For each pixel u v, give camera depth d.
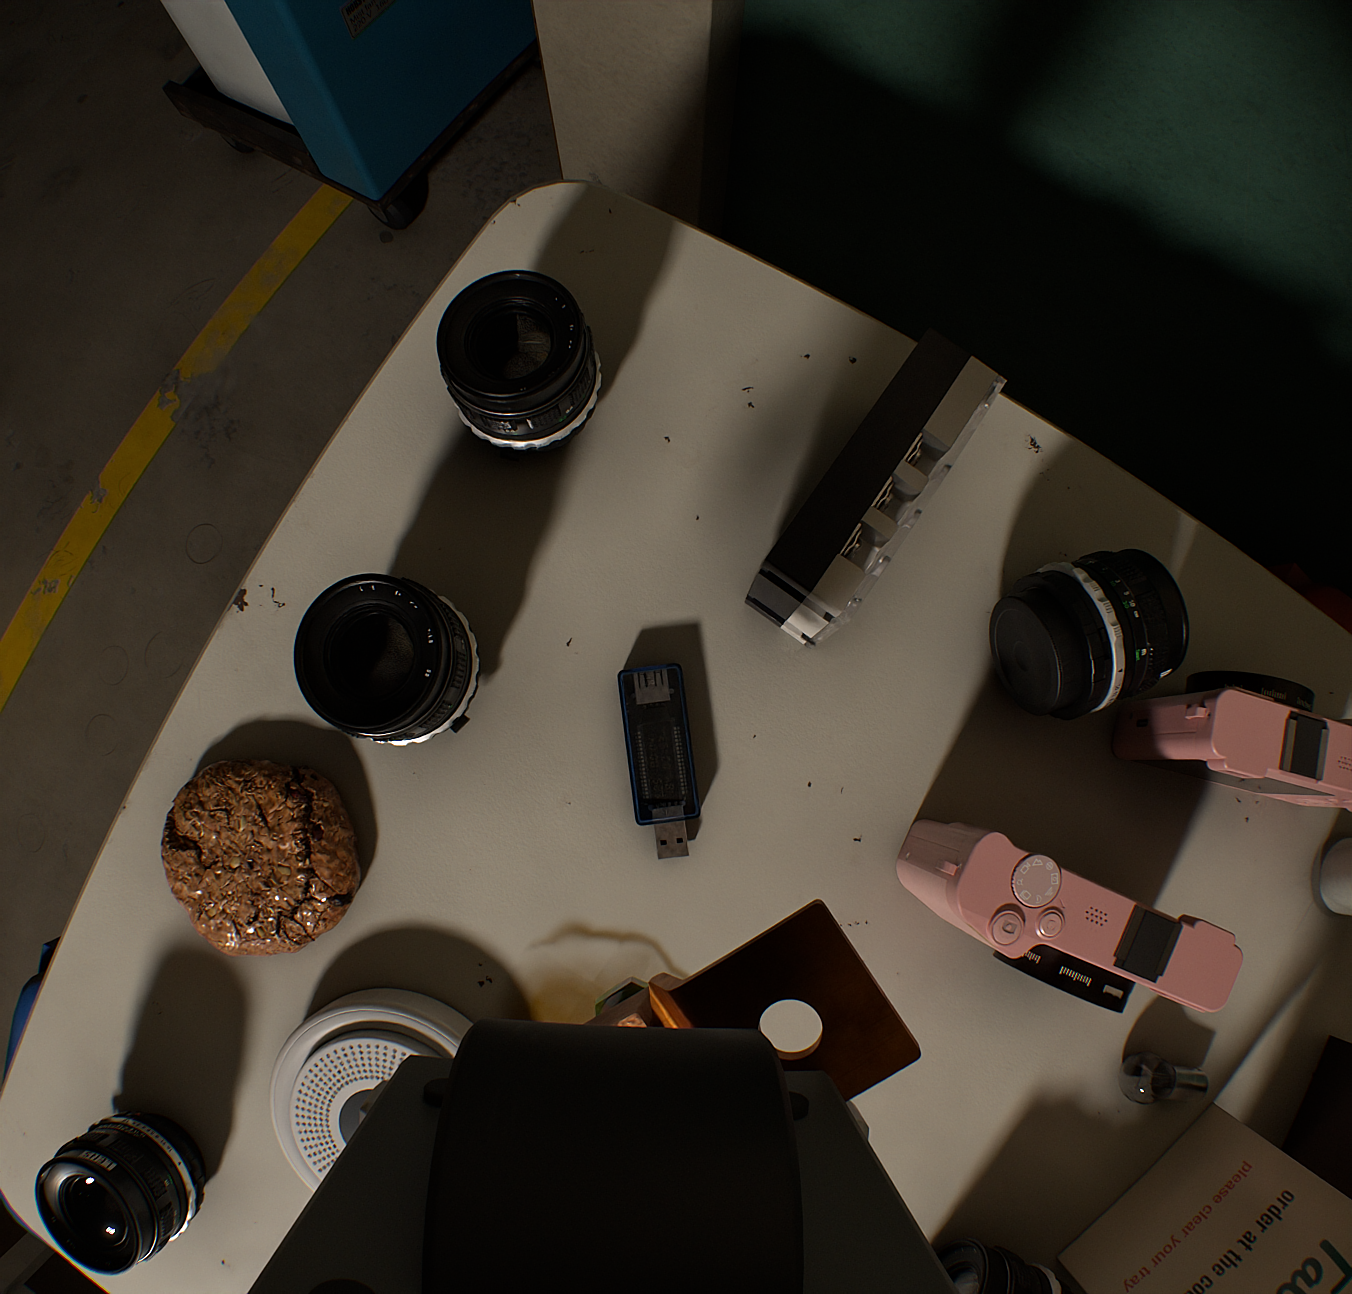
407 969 0.307
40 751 1.015
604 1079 0.071
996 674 0.328
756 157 0.799
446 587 0.329
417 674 0.267
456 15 0.878
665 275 0.350
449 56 0.923
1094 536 0.337
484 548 0.331
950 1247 0.284
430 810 0.316
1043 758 0.323
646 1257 0.058
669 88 0.687
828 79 0.644
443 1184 0.060
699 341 0.346
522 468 0.336
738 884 0.314
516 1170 0.062
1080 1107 0.302
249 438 1.085
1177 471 0.834
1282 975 0.310
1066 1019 0.307
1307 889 0.316
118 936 0.305
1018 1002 0.308
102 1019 0.299
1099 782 0.322
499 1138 0.064
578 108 0.786
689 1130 0.067
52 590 1.048
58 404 1.091
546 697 0.323
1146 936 0.242
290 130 1.014
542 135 1.163
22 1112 0.290
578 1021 0.304
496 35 0.970
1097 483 0.340
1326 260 0.486
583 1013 0.305
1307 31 0.349
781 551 0.258
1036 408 0.908
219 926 0.291
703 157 0.763
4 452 1.079
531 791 0.318
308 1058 0.276
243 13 0.689
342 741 0.319
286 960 0.306
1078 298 0.708
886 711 0.325
